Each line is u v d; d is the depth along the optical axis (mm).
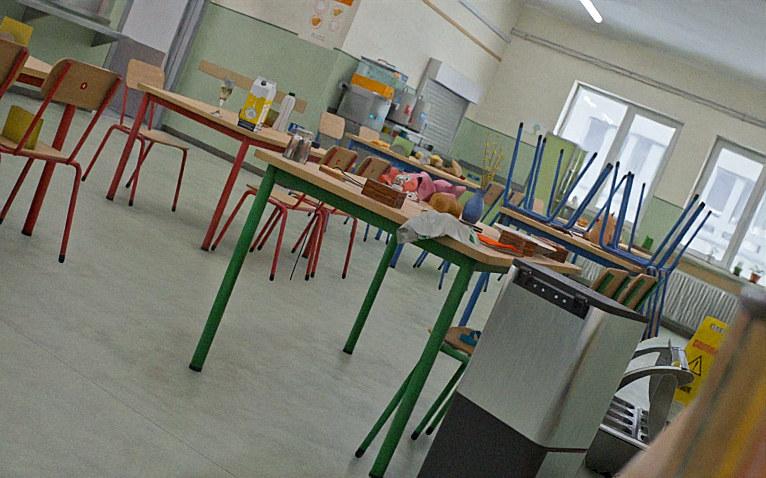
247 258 4960
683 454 430
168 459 2210
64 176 5092
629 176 5173
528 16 12086
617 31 11337
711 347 5910
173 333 3181
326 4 8882
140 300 3398
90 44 8253
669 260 11240
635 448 3453
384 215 2593
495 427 2215
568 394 2115
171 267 4080
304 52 8969
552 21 11947
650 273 5084
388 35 9447
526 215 5024
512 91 12157
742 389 391
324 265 5715
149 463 2146
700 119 11124
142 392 2551
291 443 2642
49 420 2141
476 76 11794
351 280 5591
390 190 2674
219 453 2369
